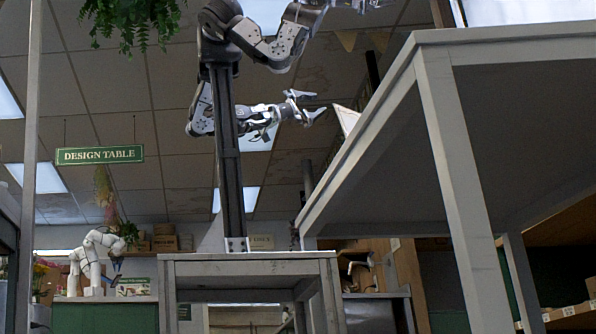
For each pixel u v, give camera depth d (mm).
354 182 1735
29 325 2614
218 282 1782
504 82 1287
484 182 1840
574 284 2765
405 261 4351
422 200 2009
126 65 5381
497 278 993
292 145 6862
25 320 2626
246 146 6905
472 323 1004
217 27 1803
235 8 1802
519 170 1742
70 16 4735
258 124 2074
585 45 1112
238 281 1760
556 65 1129
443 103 1119
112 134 6742
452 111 1111
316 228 2176
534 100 1356
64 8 4642
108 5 4092
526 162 1686
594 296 2594
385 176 1817
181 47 5085
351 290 5677
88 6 4100
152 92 5822
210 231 1732
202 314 9183
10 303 2677
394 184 1877
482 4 2409
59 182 8210
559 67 1135
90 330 4831
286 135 6621
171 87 5720
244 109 2058
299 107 5970
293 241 8716
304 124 2026
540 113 1412
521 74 1255
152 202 8906
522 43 1135
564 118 1432
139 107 6119
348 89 5643
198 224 9713
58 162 6255
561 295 2759
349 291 5678
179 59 5260
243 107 2065
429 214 2147
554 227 2536
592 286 2605
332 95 5759
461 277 1038
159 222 9846
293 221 8694
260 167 7507
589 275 2766
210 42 1911
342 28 4756
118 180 8092
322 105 5918
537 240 2729
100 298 4872
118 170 7753
